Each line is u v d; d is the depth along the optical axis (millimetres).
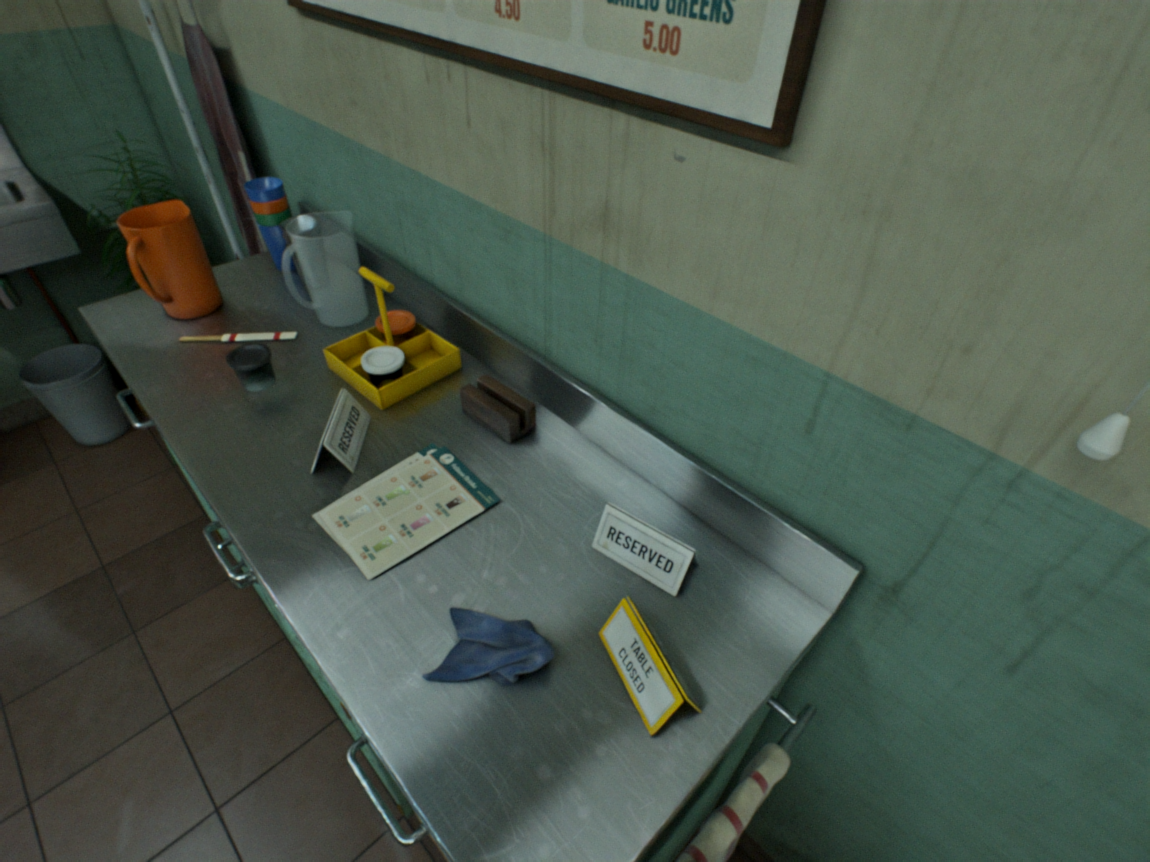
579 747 630
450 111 876
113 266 1974
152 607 1735
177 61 1640
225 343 1153
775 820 1151
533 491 892
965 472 564
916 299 524
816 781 986
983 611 618
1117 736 575
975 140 443
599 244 778
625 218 726
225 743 1469
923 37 437
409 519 843
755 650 715
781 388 673
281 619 1251
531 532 836
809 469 697
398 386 1020
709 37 532
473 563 796
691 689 678
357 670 685
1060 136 408
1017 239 452
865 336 574
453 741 631
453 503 867
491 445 963
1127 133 384
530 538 829
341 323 1213
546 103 733
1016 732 657
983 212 460
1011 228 451
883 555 677
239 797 1385
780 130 525
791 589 778
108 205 2123
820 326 603
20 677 1577
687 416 807
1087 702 581
